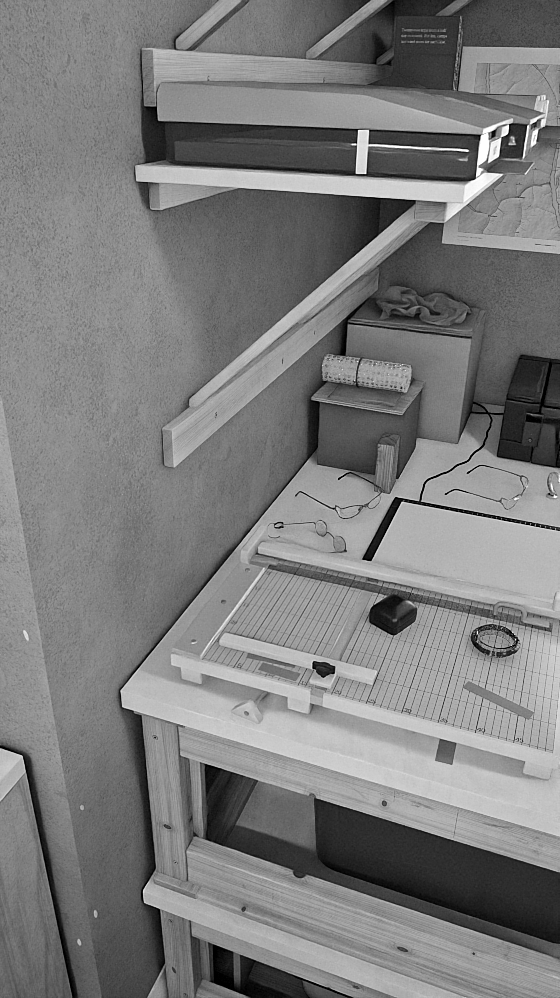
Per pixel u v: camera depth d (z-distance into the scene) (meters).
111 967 1.369
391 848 1.372
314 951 1.331
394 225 1.011
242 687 1.204
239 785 1.619
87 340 0.951
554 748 1.019
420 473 1.861
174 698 1.180
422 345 1.928
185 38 0.998
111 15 0.874
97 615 1.098
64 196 0.857
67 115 0.836
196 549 1.386
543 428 1.862
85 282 0.925
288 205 1.497
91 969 1.320
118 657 1.181
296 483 1.805
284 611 1.270
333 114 0.876
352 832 1.388
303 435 1.865
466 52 1.909
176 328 1.162
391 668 1.152
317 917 1.329
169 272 1.111
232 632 1.220
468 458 1.939
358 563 1.362
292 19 1.350
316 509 1.699
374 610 1.228
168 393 1.176
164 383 1.159
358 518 1.668
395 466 1.770
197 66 1.035
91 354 0.965
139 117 0.966
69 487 0.974
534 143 1.242
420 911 1.398
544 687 1.121
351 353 2.002
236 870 1.350
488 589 1.334
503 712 1.076
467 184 0.866
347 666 1.136
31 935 1.185
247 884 1.357
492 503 1.737
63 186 0.853
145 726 1.260
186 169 0.952
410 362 1.958
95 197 0.912
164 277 1.100
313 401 1.891
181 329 1.178
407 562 1.504
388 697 1.098
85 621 1.070
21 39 0.749
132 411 1.085
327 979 1.402
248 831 1.543
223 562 1.523
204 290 1.226
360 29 1.707
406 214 1.000
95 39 0.855
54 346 0.892
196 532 1.372
